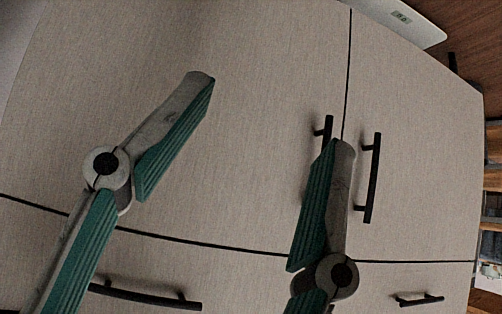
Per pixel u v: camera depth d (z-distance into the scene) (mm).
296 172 425
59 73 334
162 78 378
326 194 112
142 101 367
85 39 347
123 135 356
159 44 380
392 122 494
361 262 449
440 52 721
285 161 421
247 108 410
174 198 370
